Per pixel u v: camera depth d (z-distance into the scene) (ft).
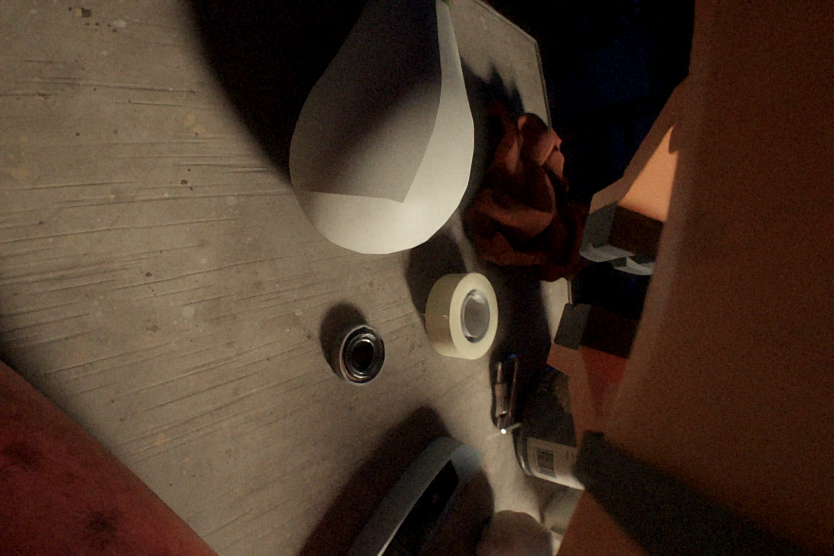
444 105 0.416
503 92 1.022
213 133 0.454
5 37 0.274
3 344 0.289
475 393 0.881
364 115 0.384
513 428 1.023
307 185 0.421
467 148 0.453
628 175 0.214
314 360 0.566
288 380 0.532
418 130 0.395
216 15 0.445
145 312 0.396
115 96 0.364
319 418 0.568
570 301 1.337
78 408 0.338
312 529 0.548
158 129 0.403
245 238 0.489
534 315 1.119
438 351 0.776
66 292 0.335
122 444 0.368
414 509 0.629
